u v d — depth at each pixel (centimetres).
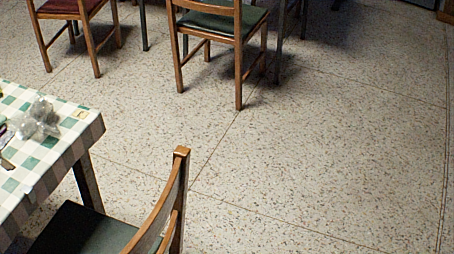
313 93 262.4
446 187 207.0
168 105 251.1
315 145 229.2
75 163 135.0
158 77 271.2
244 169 215.9
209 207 198.1
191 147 226.4
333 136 234.6
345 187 207.8
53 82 266.9
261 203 200.3
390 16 347.2
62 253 124.6
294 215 195.3
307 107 252.4
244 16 236.0
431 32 332.2
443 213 194.2
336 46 304.4
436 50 310.2
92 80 268.4
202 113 246.4
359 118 246.2
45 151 115.4
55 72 275.1
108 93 258.7
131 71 275.8
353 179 211.7
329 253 180.0
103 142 227.6
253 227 190.3
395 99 260.8
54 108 129.2
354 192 205.4
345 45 306.1
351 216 194.7
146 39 287.8
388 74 281.0
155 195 202.4
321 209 197.9
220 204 199.5
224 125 239.4
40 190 109.6
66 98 254.8
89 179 140.7
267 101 255.5
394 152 226.0
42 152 115.1
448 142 232.5
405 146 229.6
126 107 249.2
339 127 240.1
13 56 291.2
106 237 130.2
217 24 228.5
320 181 210.6
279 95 260.0
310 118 245.2
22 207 103.8
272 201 201.3
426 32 331.2
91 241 128.7
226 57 289.1
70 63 282.8
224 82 268.4
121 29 316.2
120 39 292.2
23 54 292.8
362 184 209.2
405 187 207.5
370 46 307.0
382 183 209.6
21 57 289.8
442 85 275.0
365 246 182.3
